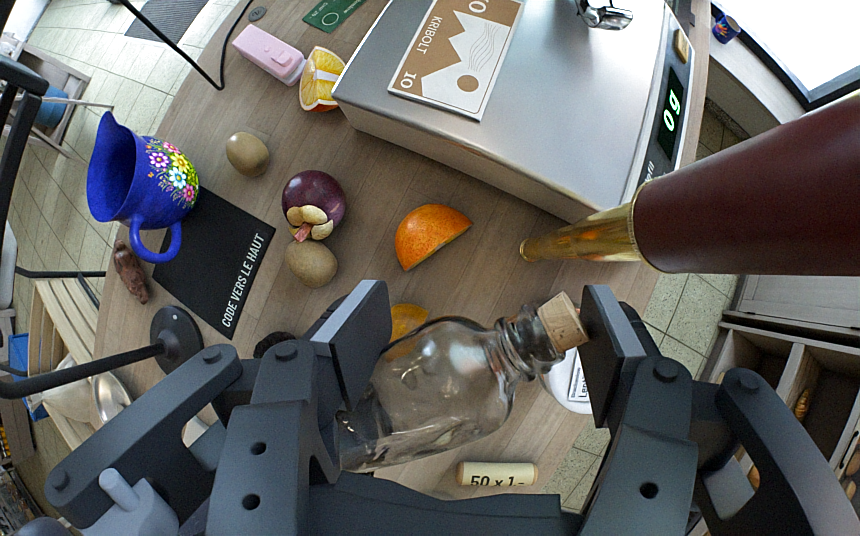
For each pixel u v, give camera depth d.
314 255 0.288
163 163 0.255
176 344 0.318
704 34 0.314
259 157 0.302
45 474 1.390
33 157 1.437
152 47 1.362
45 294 0.529
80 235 1.354
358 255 0.328
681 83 0.266
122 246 0.320
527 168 0.225
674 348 1.185
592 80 0.223
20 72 0.050
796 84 0.679
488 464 0.303
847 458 0.241
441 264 0.324
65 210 1.372
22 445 1.153
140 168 0.224
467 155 0.259
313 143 0.334
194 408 0.054
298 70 0.327
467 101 0.222
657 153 0.254
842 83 0.439
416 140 0.277
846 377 0.490
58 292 0.586
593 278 0.317
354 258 0.329
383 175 0.329
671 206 0.082
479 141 0.226
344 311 0.086
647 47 0.222
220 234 0.335
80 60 1.429
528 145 0.225
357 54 0.233
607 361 0.066
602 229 0.140
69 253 1.359
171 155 0.267
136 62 1.367
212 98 0.343
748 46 0.748
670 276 1.195
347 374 0.079
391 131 0.280
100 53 1.407
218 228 0.336
